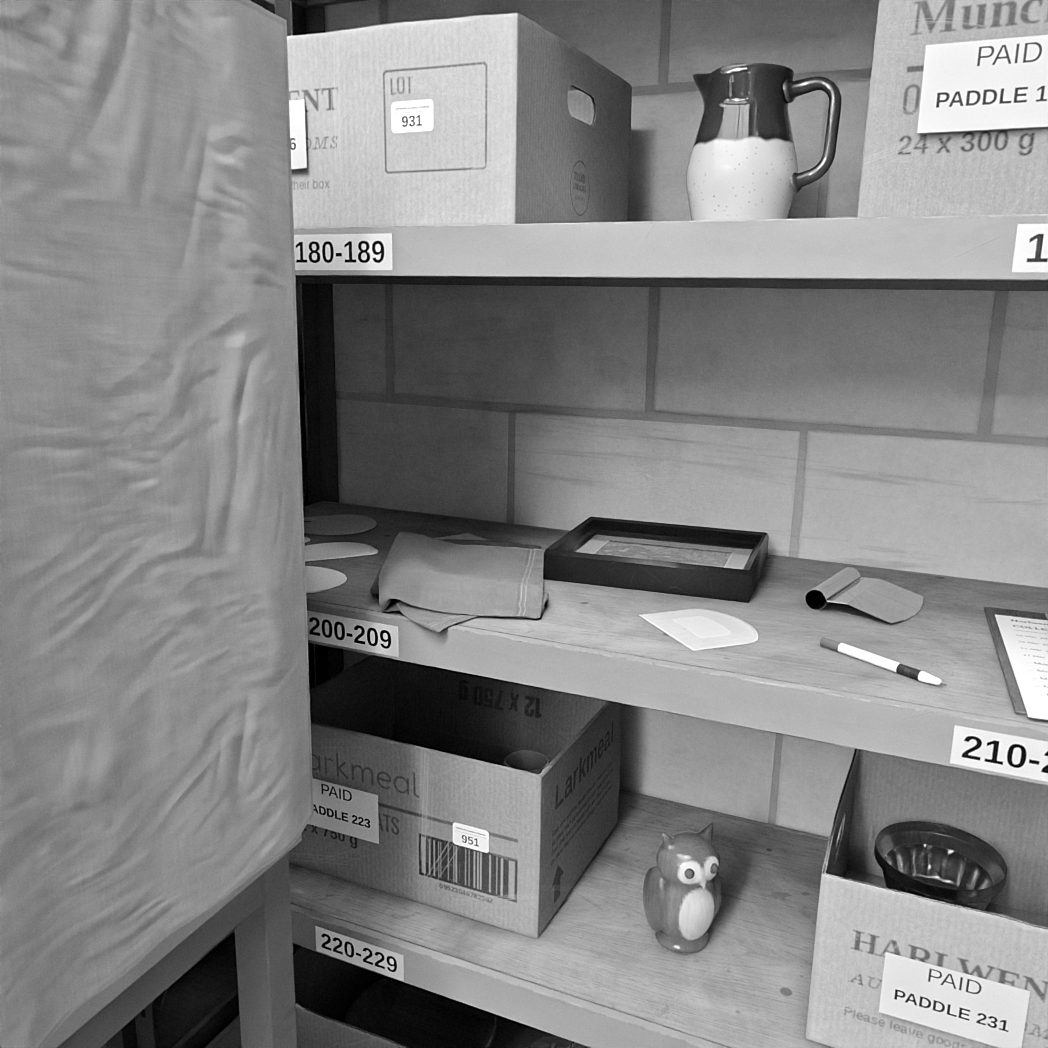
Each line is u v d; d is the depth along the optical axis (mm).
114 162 647
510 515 1539
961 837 1222
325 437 1647
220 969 1722
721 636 1018
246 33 748
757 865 1338
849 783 1188
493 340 1488
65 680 656
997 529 1244
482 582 1102
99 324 651
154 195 681
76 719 667
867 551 1317
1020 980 915
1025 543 1234
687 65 1289
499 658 1018
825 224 799
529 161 976
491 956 1143
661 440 1409
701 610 1103
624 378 1413
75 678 663
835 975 993
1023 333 1188
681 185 1323
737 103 1020
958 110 809
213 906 857
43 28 588
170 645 743
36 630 631
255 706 842
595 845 1347
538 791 1132
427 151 983
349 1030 1298
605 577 1193
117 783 708
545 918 1191
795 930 1200
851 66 1208
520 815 1148
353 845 1267
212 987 1677
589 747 1270
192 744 776
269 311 807
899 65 825
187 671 762
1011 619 1079
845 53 1208
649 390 1402
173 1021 1597
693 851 1125
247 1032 994
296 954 1443
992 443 1227
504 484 1531
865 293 1252
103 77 632
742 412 1350
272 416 824
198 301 733
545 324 1447
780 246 817
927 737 849
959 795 1247
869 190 855
